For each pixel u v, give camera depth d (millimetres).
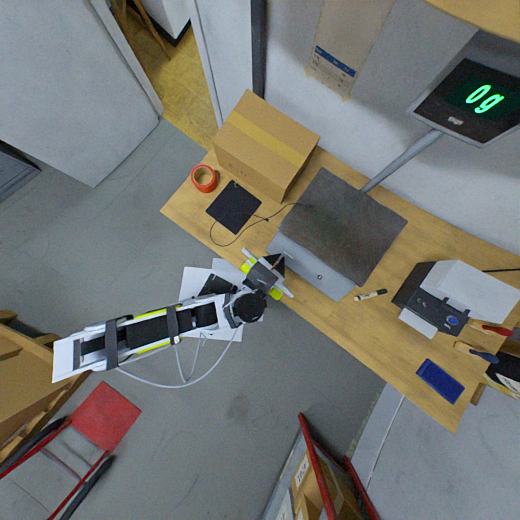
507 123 386
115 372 1495
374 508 1237
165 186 1698
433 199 735
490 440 1029
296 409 1475
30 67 1151
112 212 1659
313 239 644
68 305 1555
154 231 1642
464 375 696
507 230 709
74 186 1682
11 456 1278
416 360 698
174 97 1808
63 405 1471
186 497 1410
